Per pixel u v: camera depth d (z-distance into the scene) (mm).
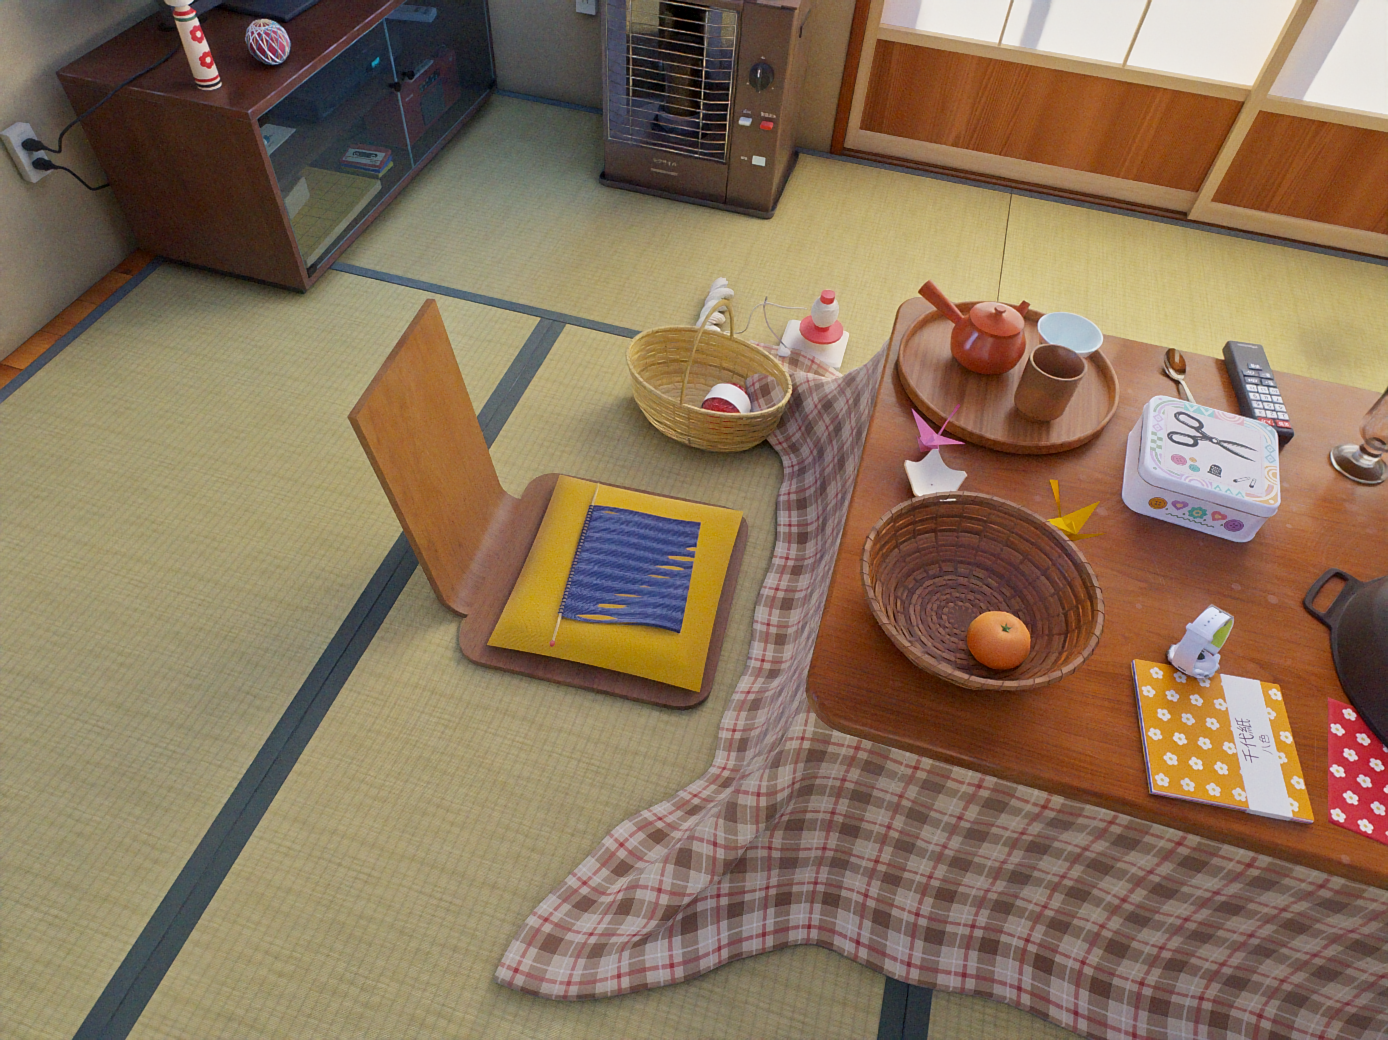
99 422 1681
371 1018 1084
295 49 1757
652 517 1514
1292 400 1275
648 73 2260
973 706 945
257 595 1456
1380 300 2108
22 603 1427
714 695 1378
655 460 1683
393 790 1262
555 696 1365
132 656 1376
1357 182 2121
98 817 1220
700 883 1143
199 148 1695
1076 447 1196
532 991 1098
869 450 1175
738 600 1491
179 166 1742
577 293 1990
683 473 1665
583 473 1654
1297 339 2000
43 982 1093
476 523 1497
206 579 1471
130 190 1827
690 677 1347
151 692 1340
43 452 1628
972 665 976
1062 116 2230
